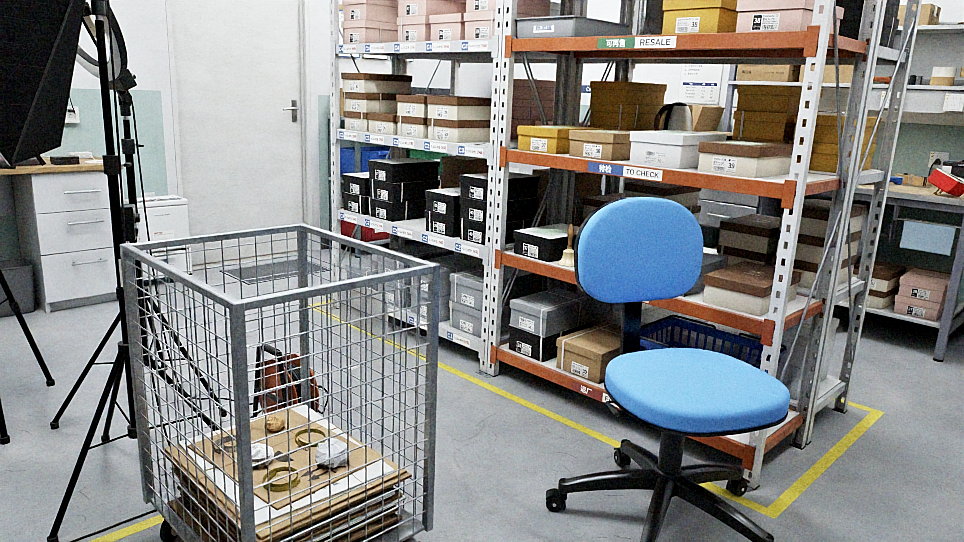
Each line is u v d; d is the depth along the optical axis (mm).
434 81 5566
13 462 2162
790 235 1992
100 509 1947
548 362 2816
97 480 2087
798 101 2506
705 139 2334
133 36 3942
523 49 2596
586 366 2652
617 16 5125
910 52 2417
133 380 1734
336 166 3606
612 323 2938
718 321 2194
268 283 4215
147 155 4129
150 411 2535
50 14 1638
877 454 2440
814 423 2660
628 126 2943
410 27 3082
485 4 2747
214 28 4312
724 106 4646
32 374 2802
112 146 1841
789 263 2005
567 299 2927
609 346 2668
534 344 2830
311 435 1854
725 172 2144
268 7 4529
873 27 2103
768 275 2257
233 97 4488
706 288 2246
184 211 4094
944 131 3778
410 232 3239
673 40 2162
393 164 3322
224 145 4511
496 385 2889
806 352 2394
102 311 3589
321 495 1597
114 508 1955
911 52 2425
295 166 4908
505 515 2003
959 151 3743
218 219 4585
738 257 2663
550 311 2767
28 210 3473
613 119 2972
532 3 2819
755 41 1983
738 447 2208
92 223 3568
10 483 2050
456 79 4064
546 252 2710
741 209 3957
